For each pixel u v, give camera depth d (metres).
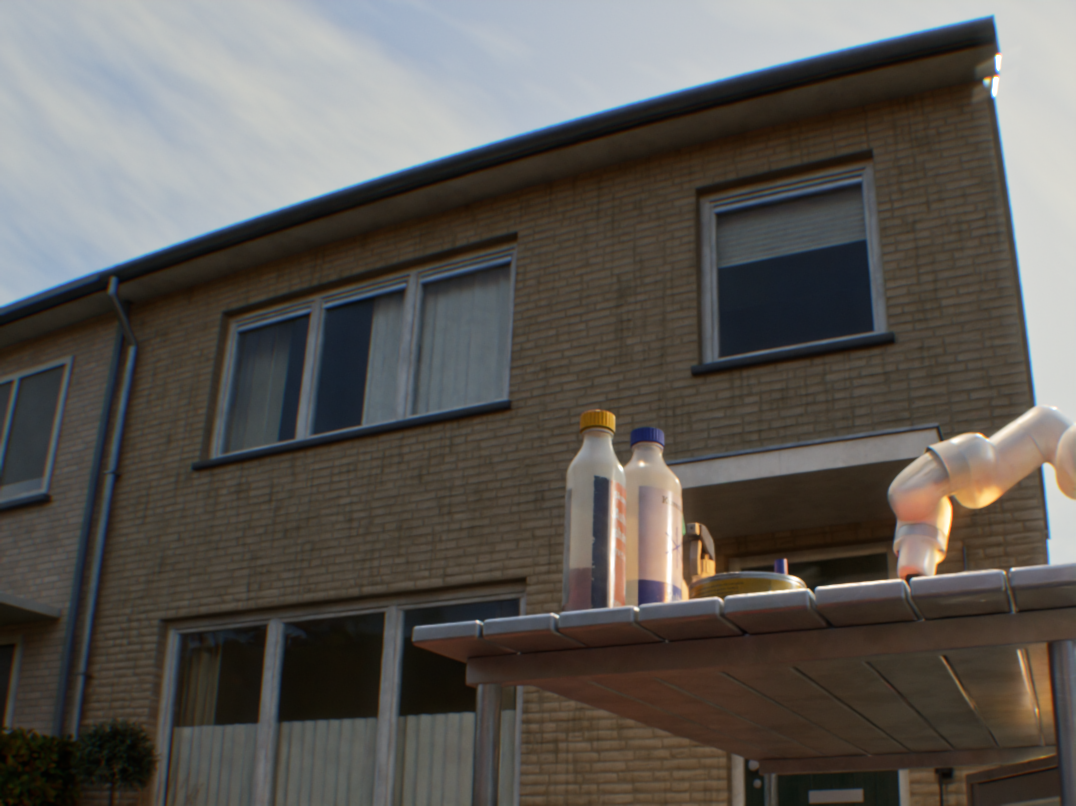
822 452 5.048
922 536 1.495
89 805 7.450
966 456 1.475
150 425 8.239
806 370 6.140
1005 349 5.713
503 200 7.399
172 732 7.639
